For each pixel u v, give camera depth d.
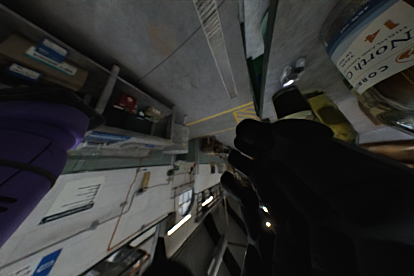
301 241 0.074
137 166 1.641
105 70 1.069
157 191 1.843
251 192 0.116
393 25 0.132
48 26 0.969
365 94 0.164
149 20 0.875
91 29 0.951
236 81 1.395
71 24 0.941
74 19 0.914
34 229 1.033
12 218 0.143
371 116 0.346
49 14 0.910
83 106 0.324
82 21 0.918
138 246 1.639
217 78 1.326
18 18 0.814
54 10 0.889
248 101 1.837
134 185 1.573
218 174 4.898
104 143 1.088
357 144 6.541
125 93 1.309
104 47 1.051
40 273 1.043
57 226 1.103
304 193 0.068
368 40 0.143
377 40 0.138
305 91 0.335
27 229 1.015
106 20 0.897
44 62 0.916
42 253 1.051
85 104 0.333
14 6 0.902
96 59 1.151
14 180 0.150
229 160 0.124
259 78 0.983
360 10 0.152
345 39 0.160
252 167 0.109
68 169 1.176
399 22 0.130
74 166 1.203
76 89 1.055
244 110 2.123
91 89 1.292
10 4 0.896
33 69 0.903
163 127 2.220
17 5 0.895
